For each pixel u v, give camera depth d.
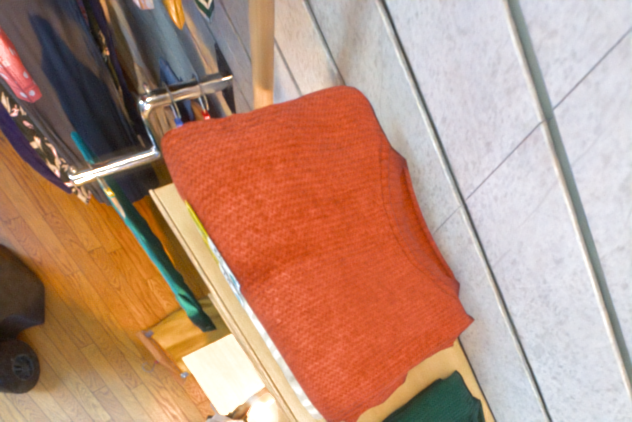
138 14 0.858
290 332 0.249
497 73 0.227
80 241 1.451
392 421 0.360
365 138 0.277
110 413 1.534
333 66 0.360
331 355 0.253
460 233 0.333
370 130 0.279
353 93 0.273
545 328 0.307
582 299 0.262
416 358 0.302
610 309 0.259
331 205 0.262
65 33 0.708
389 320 0.281
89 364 1.493
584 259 0.245
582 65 0.188
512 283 0.312
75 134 0.743
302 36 0.374
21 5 0.640
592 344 0.276
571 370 0.308
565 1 0.180
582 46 0.184
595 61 0.183
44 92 0.787
